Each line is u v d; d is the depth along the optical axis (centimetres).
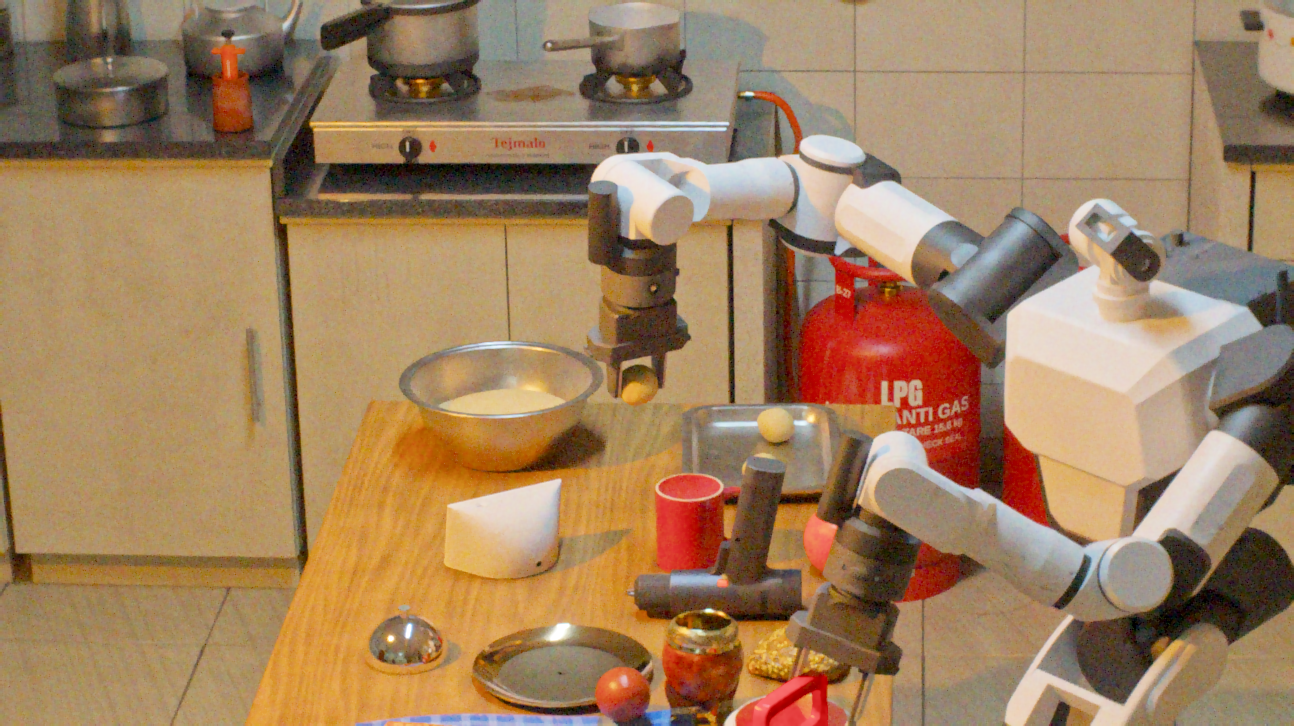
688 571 386.7
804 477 423.9
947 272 385.2
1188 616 379.9
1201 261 376.8
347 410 571.7
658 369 400.9
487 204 551.4
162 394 573.1
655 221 383.2
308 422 573.1
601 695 361.1
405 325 565.1
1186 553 345.0
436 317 564.2
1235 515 347.6
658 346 397.1
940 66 598.4
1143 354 358.6
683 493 397.0
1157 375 357.0
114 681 559.3
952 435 569.9
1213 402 352.4
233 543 582.7
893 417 441.7
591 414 444.8
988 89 599.3
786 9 596.5
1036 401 369.6
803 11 596.5
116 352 570.9
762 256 554.6
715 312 560.2
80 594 591.0
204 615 582.2
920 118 602.3
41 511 583.2
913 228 389.9
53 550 585.9
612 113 559.8
